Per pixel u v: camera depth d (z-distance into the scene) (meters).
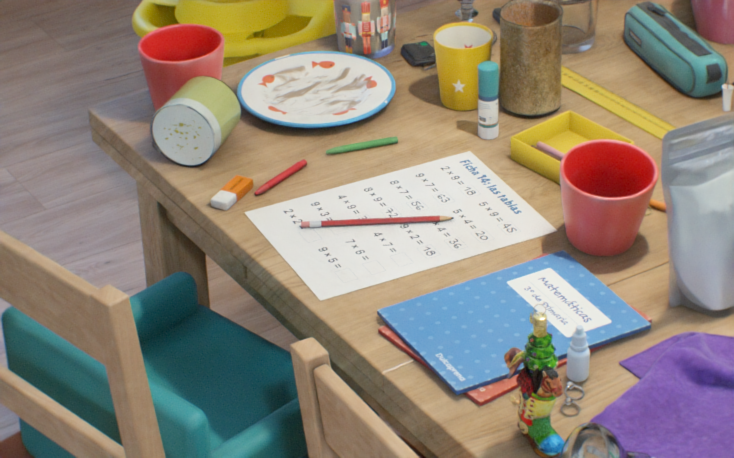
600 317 2.258
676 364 2.164
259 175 2.557
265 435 2.356
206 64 2.622
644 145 2.592
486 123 2.603
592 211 2.326
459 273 2.361
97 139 2.719
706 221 2.220
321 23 3.628
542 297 2.294
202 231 2.510
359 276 2.359
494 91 2.582
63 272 2.126
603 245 2.364
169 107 2.546
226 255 2.470
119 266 3.792
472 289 2.311
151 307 2.592
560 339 2.226
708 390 2.158
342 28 2.795
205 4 3.594
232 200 2.495
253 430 2.359
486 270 2.364
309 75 2.759
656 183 2.514
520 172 2.545
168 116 2.554
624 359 2.208
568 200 2.343
